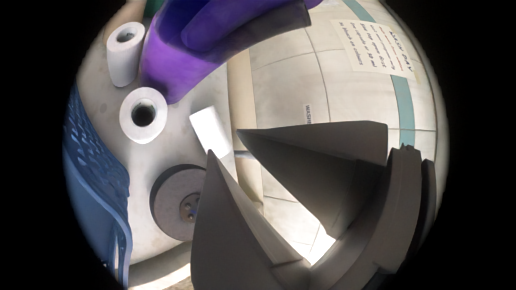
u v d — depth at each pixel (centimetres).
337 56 12.5
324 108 16.7
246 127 27.7
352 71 11.8
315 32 12.9
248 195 31.3
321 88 16.1
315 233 20.1
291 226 23.8
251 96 25.4
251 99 25.5
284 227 25.1
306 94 18.0
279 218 25.6
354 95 12.9
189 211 11.6
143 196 8.8
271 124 23.1
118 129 6.3
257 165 27.6
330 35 11.5
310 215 20.7
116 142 6.1
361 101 12.4
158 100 6.2
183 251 11.4
